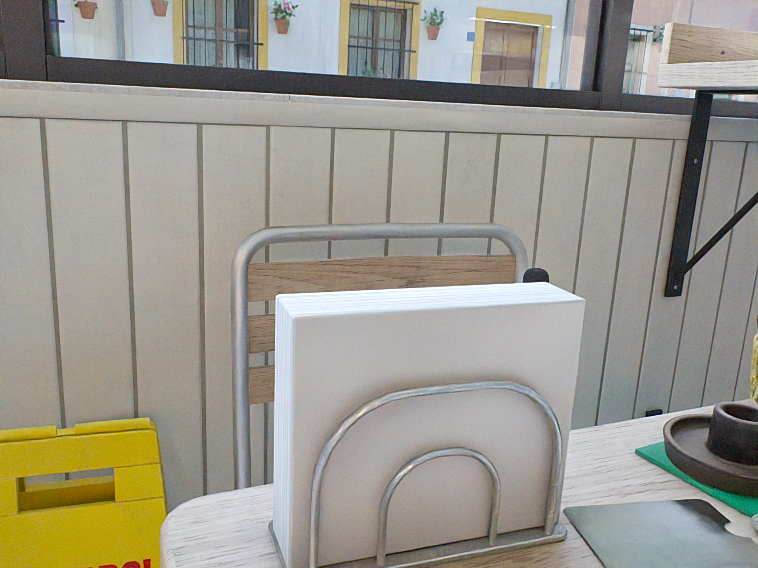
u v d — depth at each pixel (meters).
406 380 0.317
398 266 0.959
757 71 1.073
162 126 0.943
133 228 0.960
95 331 0.973
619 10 1.317
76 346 0.968
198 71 1.044
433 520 0.342
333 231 0.910
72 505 0.788
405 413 0.321
